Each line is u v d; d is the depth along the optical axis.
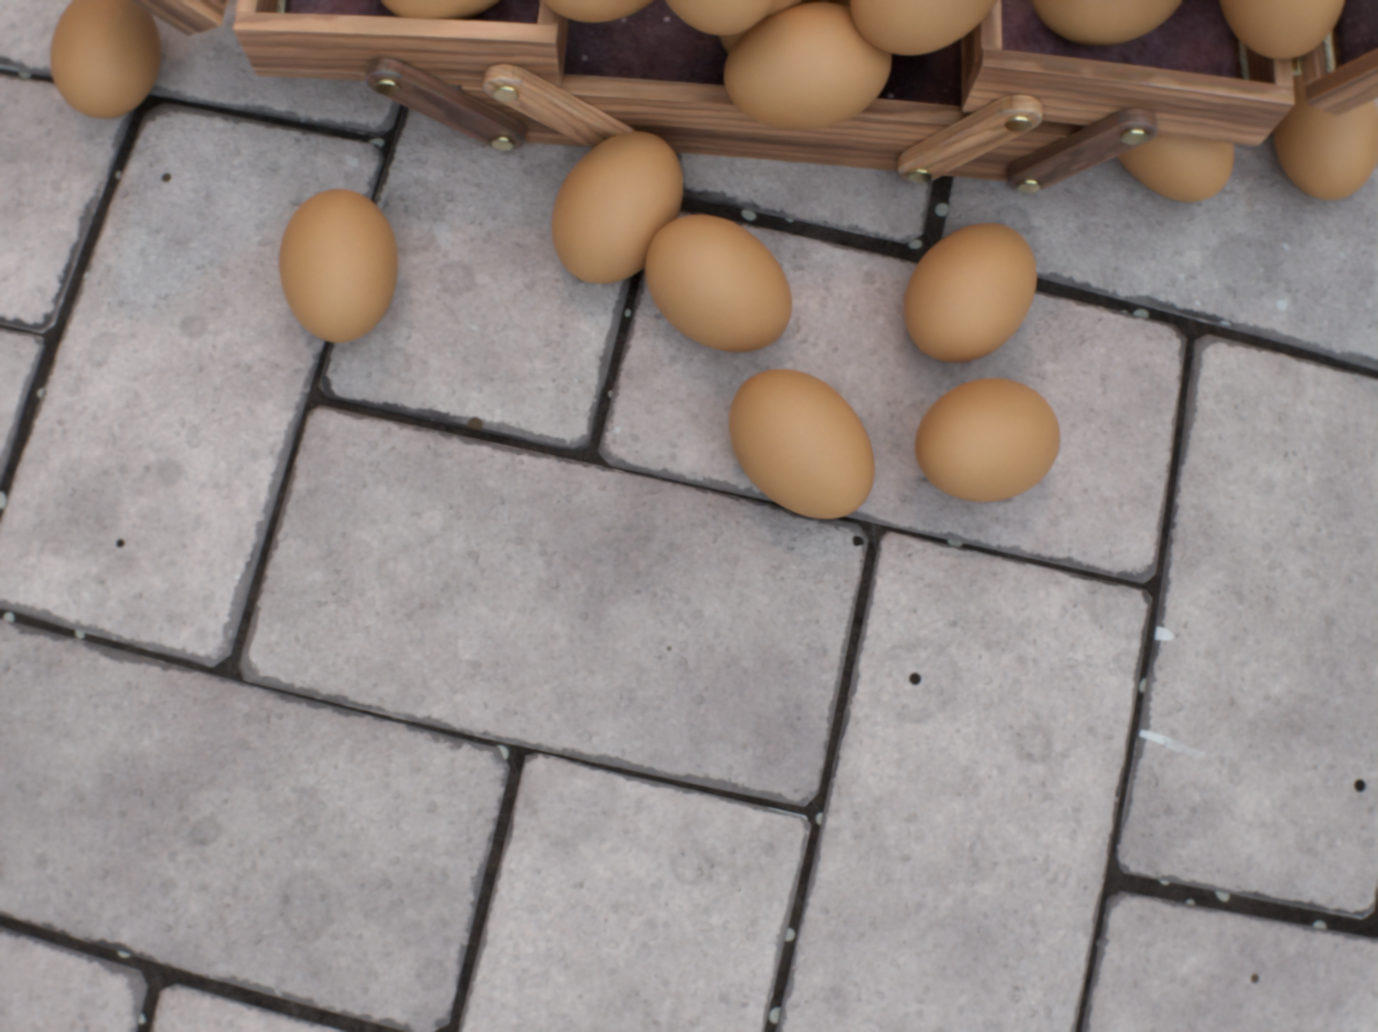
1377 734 0.489
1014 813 0.480
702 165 0.528
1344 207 0.533
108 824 0.470
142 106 0.533
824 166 0.529
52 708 0.478
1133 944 0.471
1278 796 0.483
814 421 0.463
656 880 0.472
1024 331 0.518
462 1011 0.464
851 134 0.503
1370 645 0.496
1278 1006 0.468
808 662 0.490
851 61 0.452
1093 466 0.508
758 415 0.466
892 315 0.518
